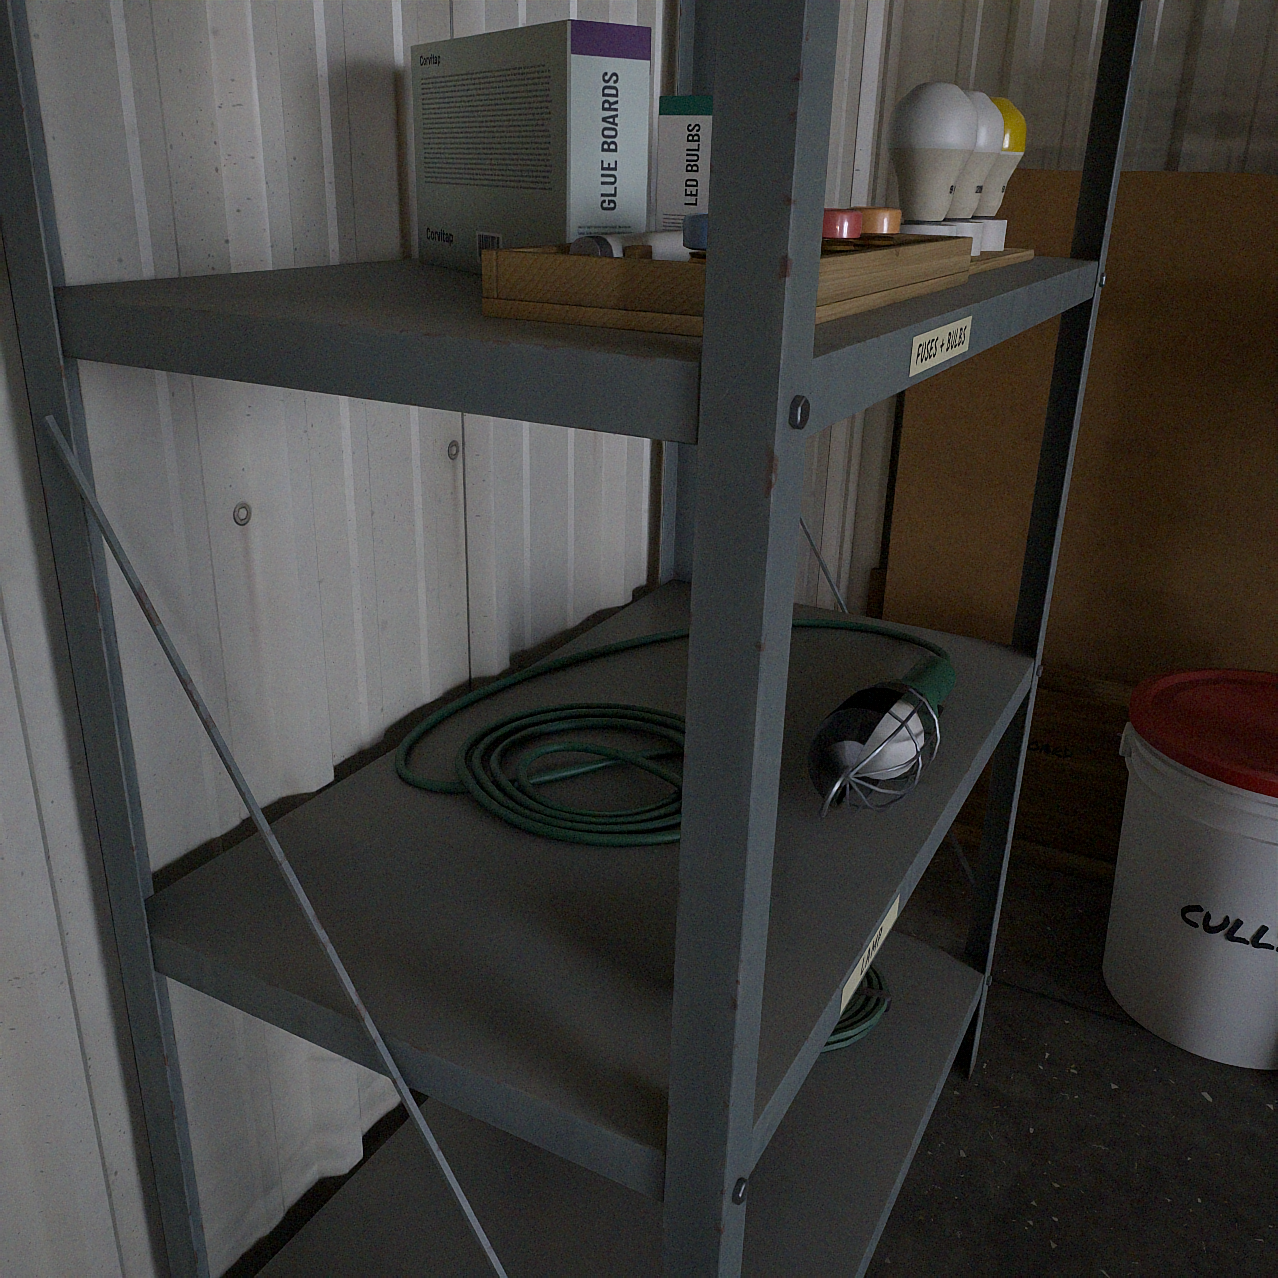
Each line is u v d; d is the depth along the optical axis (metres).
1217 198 1.459
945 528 1.774
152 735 0.731
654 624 1.173
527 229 0.653
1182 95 1.514
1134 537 1.631
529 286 0.501
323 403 0.807
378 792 0.847
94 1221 0.742
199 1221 0.820
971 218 0.941
